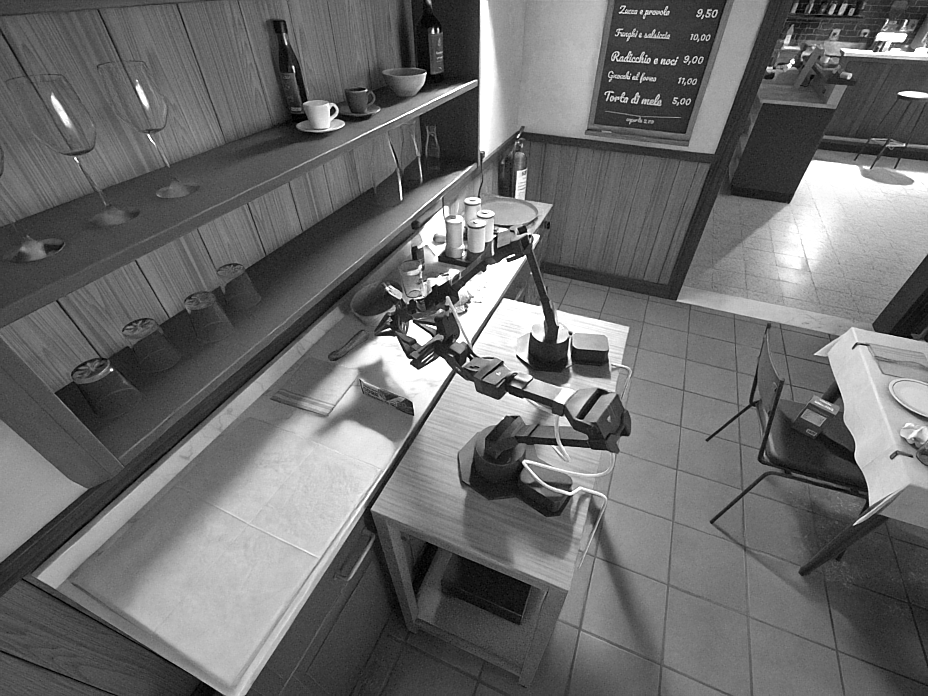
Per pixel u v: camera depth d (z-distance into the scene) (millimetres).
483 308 1628
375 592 1346
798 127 4204
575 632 1655
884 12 6463
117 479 979
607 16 2384
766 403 1632
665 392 2582
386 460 1130
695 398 2548
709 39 2292
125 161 834
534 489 1010
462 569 1580
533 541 975
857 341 1760
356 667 1366
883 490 1361
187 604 870
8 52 653
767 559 1861
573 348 1394
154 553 945
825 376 2687
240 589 892
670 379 2663
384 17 1405
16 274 588
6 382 580
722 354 2834
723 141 2547
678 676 1554
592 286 3425
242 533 979
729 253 3821
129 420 775
